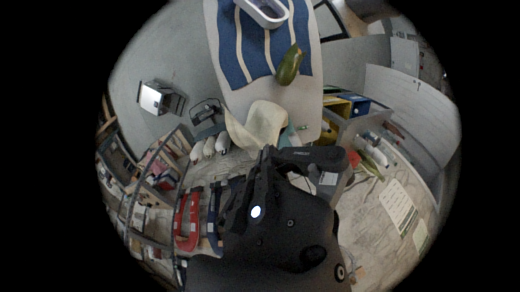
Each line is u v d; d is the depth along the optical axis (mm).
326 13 435
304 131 471
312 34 202
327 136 908
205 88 832
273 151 110
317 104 397
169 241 266
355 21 114
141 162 484
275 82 303
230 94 286
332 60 958
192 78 698
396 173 472
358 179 568
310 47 237
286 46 226
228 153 1005
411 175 379
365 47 780
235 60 220
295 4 104
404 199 300
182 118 910
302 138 495
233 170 822
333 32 659
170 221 419
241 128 128
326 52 874
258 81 286
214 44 162
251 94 308
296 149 72
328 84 1179
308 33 196
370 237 267
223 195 648
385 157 479
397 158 559
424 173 440
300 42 221
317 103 394
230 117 135
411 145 706
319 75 316
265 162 92
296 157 65
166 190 629
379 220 314
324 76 1104
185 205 569
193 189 615
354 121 412
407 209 236
